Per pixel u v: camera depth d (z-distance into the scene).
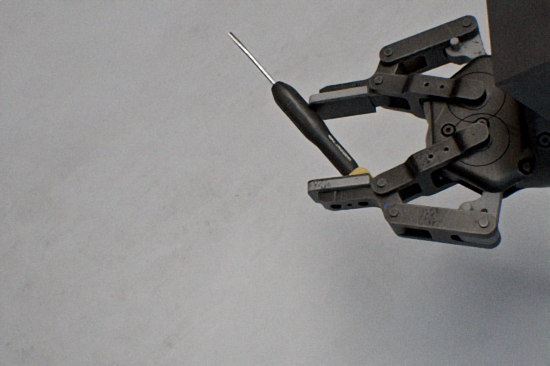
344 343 0.585
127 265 0.615
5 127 0.670
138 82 0.683
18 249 0.624
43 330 0.596
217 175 0.644
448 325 0.588
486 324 0.587
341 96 0.460
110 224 0.630
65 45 0.702
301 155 0.649
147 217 0.631
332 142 0.463
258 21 0.705
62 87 0.684
